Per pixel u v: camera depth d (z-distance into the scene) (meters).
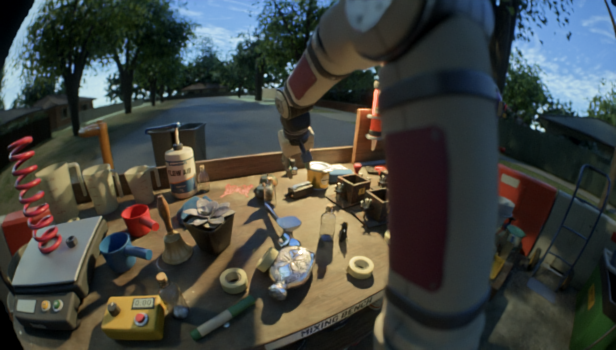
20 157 0.146
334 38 0.191
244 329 0.308
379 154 1.245
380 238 0.585
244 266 0.448
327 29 0.198
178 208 0.627
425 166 0.120
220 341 0.277
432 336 0.122
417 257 0.133
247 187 0.818
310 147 0.563
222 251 0.479
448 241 0.114
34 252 0.202
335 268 0.471
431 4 0.085
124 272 0.348
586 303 0.725
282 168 1.001
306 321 0.339
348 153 1.174
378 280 0.441
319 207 0.723
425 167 0.120
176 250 0.418
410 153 0.129
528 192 1.695
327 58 0.230
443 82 0.100
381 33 0.115
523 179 1.739
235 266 0.443
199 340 0.269
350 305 0.378
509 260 1.452
